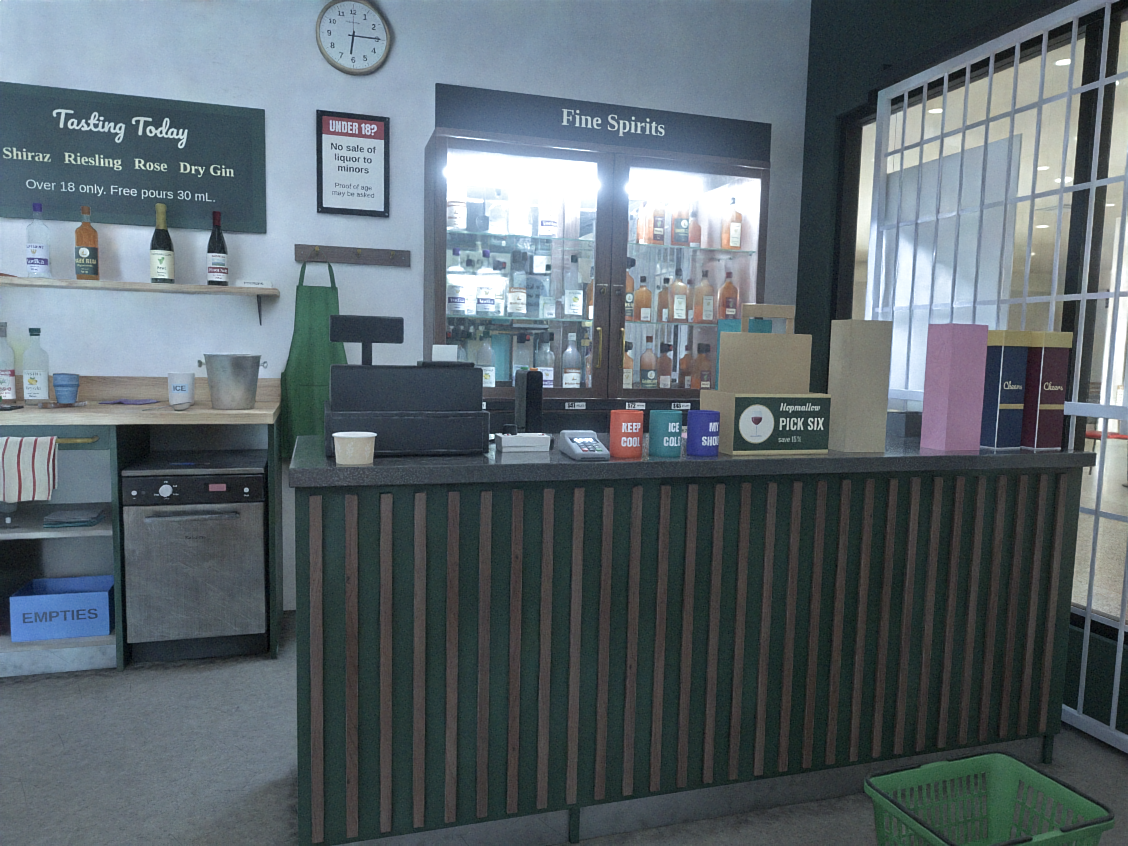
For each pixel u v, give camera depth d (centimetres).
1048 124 749.8
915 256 315.9
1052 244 1508.5
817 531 196.2
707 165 347.9
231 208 325.1
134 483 273.9
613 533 181.5
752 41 387.3
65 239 310.6
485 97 317.9
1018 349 220.0
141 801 201.6
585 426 343.1
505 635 176.3
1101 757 235.8
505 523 173.7
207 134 319.9
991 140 808.7
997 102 689.7
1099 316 1940.8
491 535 173.1
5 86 298.4
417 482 164.2
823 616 200.7
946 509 208.8
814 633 198.9
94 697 259.7
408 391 177.6
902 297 331.1
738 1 383.1
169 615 281.7
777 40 391.1
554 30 358.5
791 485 194.1
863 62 357.0
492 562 173.7
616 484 180.5
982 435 224.8
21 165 302.3
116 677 275.5
